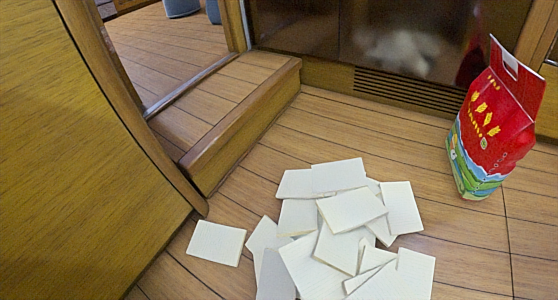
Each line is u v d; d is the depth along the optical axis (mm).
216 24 1358
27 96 150
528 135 400
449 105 845
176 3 1507
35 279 146
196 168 495
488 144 477
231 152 656
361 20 751
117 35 1355
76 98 209
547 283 338
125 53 1030
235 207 561
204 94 717
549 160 662
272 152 742
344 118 895
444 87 812
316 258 356
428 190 618
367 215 461
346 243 420
